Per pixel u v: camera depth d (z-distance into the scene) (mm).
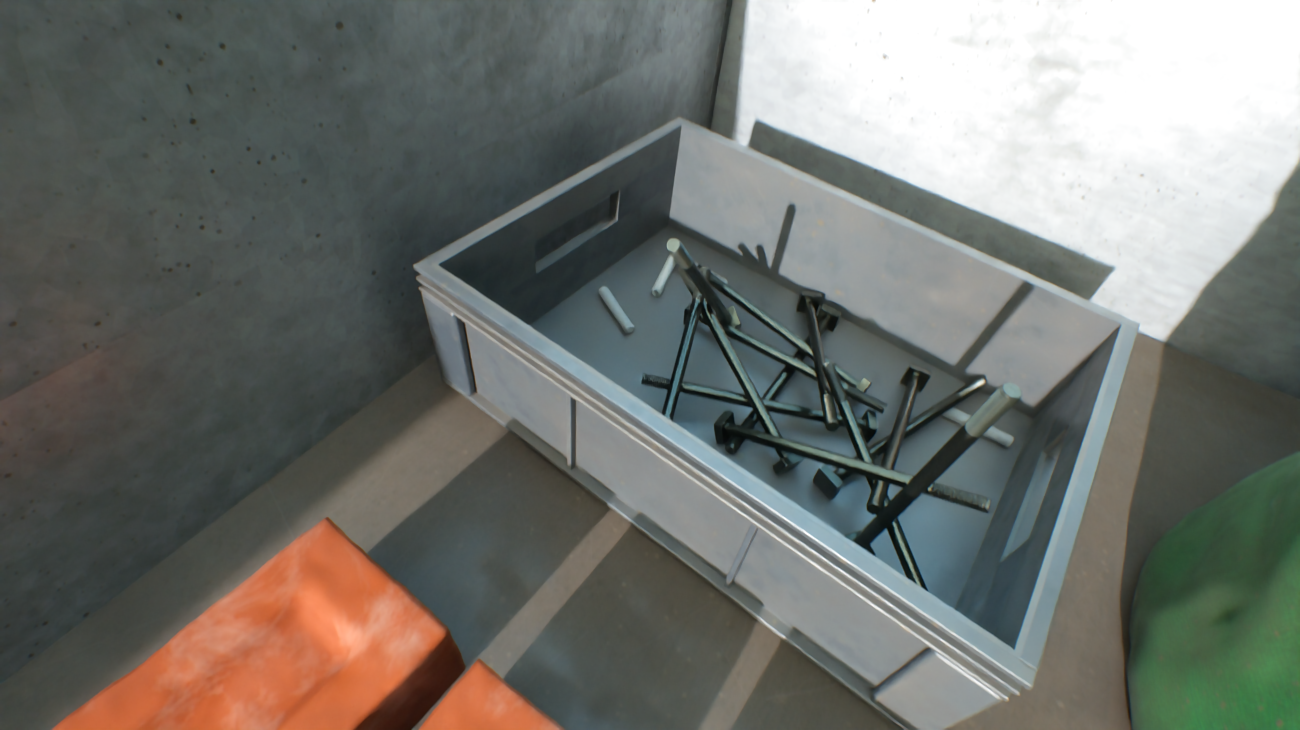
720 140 543
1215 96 483
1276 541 308
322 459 433
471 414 470
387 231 405
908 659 315
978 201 627
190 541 386
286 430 412
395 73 355
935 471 317
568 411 383
